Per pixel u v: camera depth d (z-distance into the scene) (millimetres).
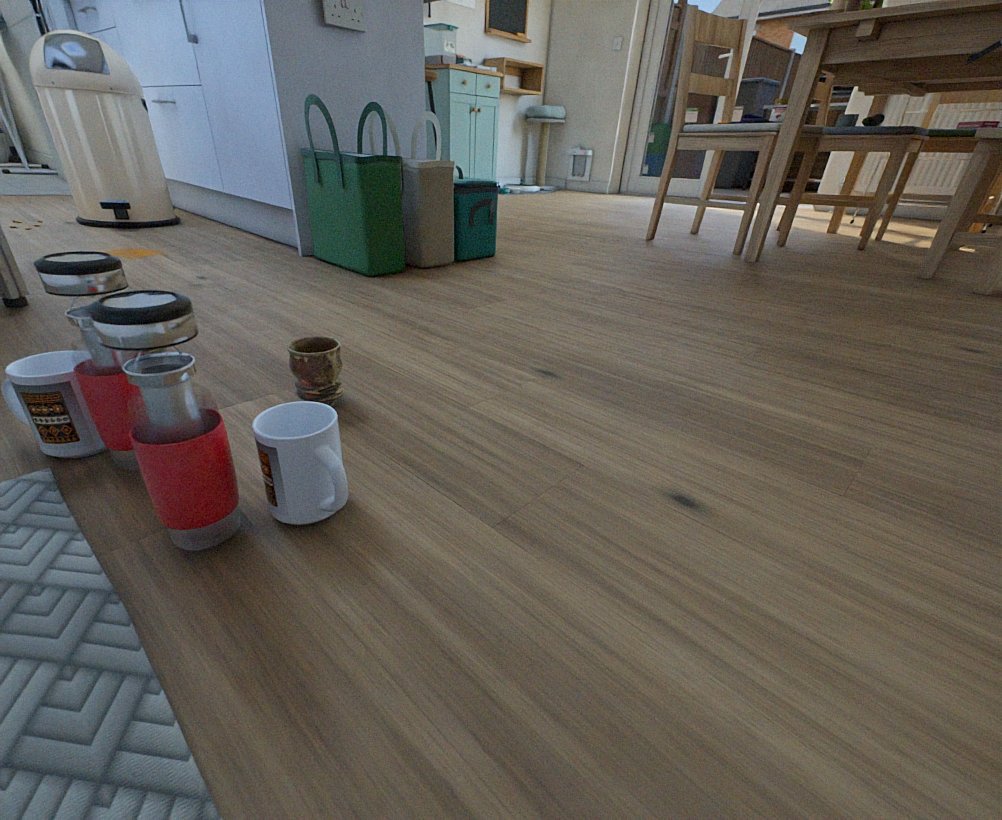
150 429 513
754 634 472
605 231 2753
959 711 420
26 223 2095
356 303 1365
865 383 1003
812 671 442
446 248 1814
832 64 1943
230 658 430
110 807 331
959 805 361
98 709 383
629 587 512
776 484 685
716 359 1093
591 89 4809
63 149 2013
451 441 749
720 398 919
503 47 4604
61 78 1895
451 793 348
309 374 773
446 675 421
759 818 346
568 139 5115
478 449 732
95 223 2106
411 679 417
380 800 344
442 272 1742
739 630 474
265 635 449
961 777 377
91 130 1976
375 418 802
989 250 2431
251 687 408
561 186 5308
